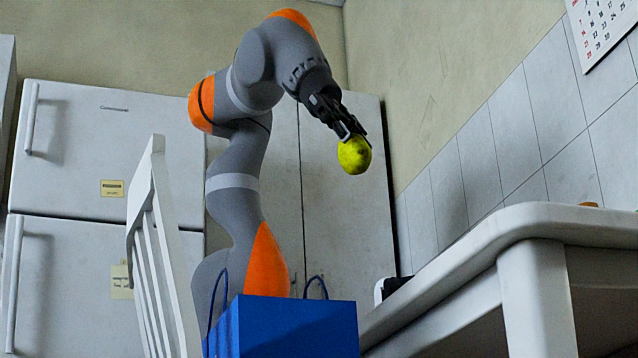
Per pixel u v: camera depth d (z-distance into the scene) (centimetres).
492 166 212.3
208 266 168.4
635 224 82.7
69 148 203.3
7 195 257.3
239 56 150.6
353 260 257.0
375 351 116.3
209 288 165.7
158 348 94.2
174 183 211.1
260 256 167.6
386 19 297.5
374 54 306.7
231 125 182.2
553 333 75.7
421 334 102.4
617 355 142.4
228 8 326.8
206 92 175.1
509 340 79.4
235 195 173.5
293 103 274.2
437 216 242.2
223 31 320.8
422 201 253.6
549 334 75.5
